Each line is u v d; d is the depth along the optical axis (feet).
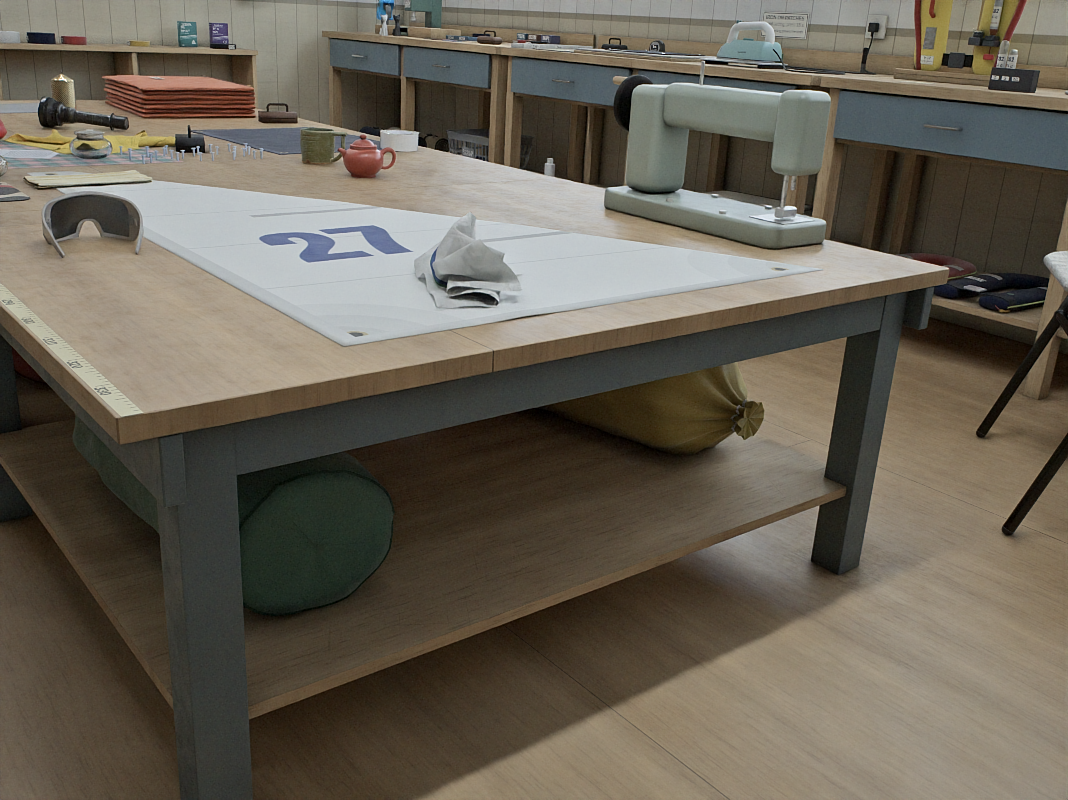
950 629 6.253
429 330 4.458
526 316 4.763
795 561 6.956
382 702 5.308
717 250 6.411
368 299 4.889
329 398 3.839
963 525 7.609
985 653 6.027
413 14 19.275
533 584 5.272
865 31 13.329
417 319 4.608
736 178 15.409
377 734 5.071
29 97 17.787
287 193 7.537
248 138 10.448
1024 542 7.401
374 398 4.115
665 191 7.494
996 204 12.371
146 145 9.454
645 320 4.805
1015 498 8.111
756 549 7.087
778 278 5.769
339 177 8.377
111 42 18.323
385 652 4.646
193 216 6.536
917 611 6.430
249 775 4.288
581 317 4.796
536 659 5.735
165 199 7.042
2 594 6.070
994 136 10.214
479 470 6.560
